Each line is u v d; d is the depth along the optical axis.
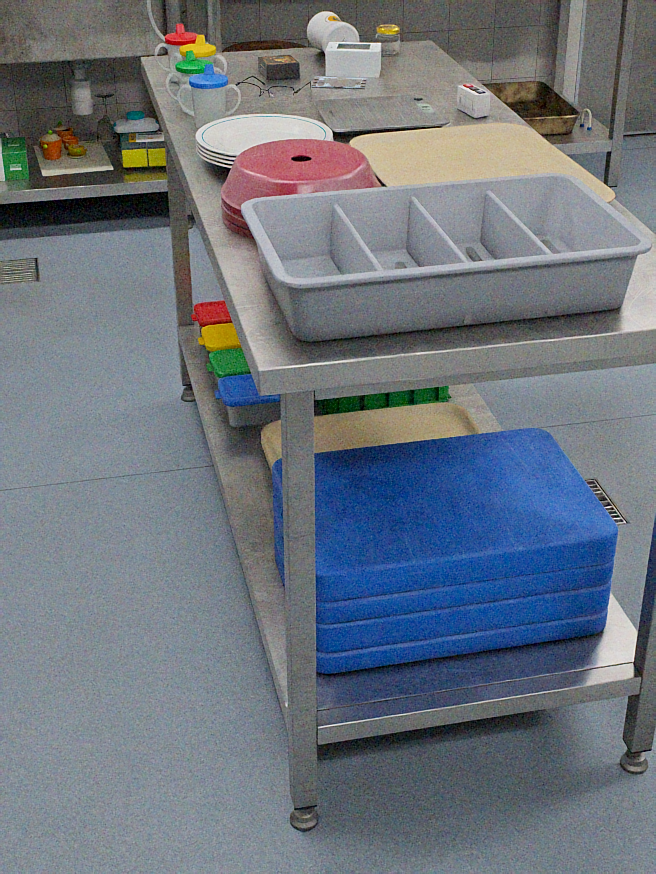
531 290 1.809
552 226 2.081
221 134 2.436
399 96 2.708
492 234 2.012
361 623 2.149
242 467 2.755
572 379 3.557
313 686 2.040
